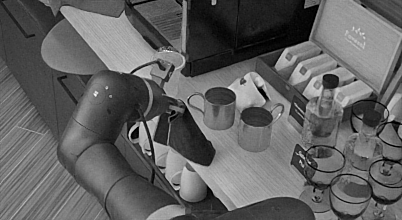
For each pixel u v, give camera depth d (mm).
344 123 1991
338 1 2101
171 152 2118
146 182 1327
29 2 2957
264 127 1830
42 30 2800
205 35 2045
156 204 1245
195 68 2098
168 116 1829
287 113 2017
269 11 2126
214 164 1838
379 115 1643
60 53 2672
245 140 1864
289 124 1979
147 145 2269
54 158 3193
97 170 1380
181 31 2216
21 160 3175
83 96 1459
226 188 1771
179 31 2212
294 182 1799
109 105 1436
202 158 1825
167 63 1631
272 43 2211
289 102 2048
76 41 2739
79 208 2963
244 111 1885
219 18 2037
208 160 1827
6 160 3170
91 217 2926
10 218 2905
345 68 2081
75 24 2369
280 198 1267
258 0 2077
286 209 1240
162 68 1613
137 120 1550
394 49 1951
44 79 2992
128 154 2355
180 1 2335
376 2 2170
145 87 1523
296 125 1951
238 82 2040
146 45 2257
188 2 1949
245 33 2125
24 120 3391
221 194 1777
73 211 2948
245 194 1758
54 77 2851
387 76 1971
